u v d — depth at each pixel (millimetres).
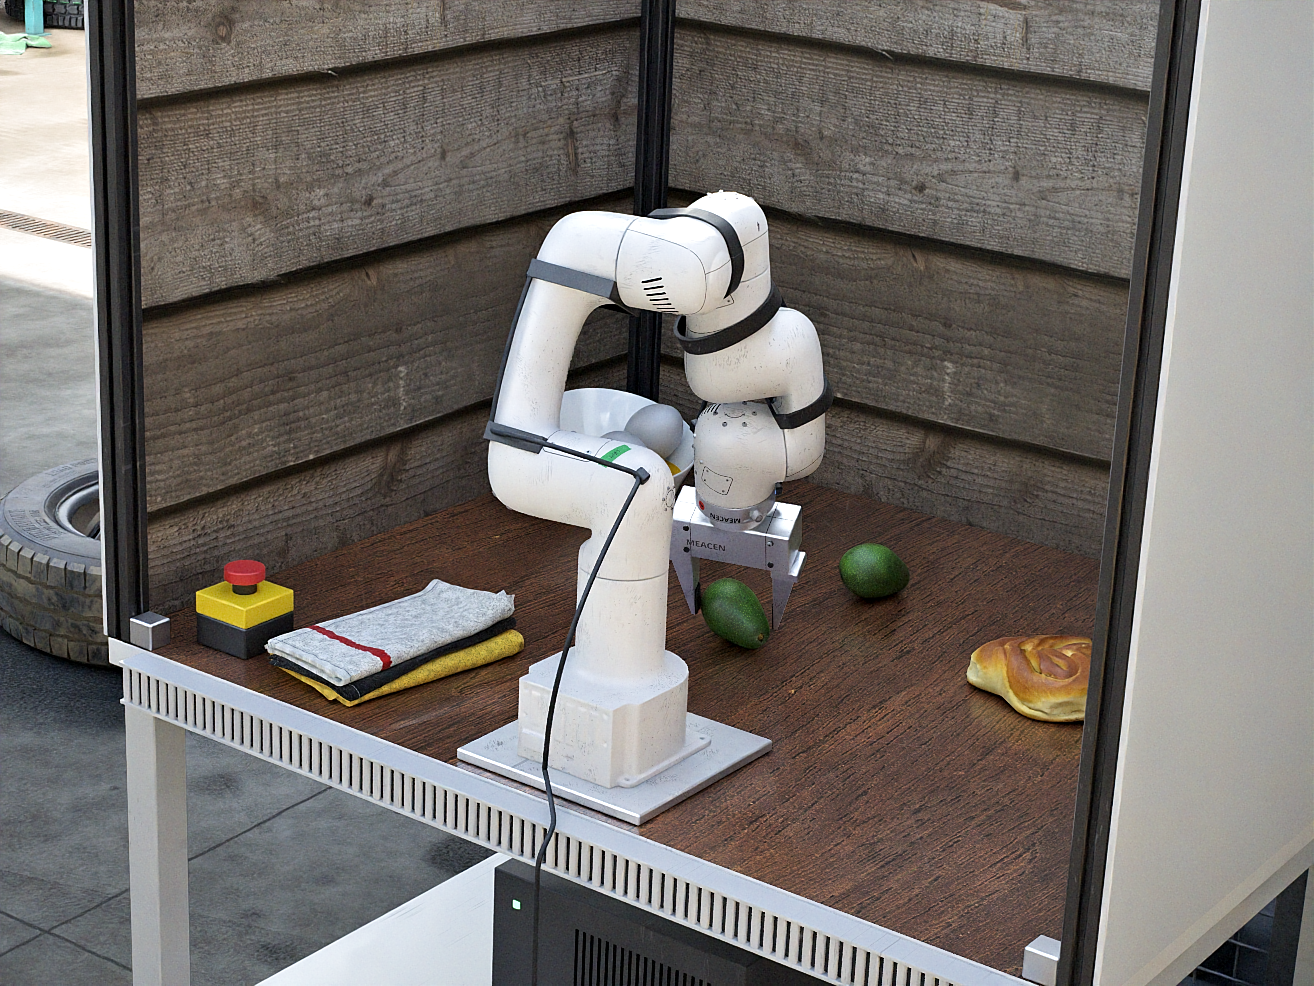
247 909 3459
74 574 4129
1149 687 1877
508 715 2394
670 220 2256
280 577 2701
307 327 2666
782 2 2923
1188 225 1745
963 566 2818
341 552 2778
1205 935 2143
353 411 2755
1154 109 1732
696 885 2107
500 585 2706
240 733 2405
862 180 2917
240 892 3503
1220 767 2034
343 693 2394
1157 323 1769
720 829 2191
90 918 3420
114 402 2441
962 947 2016
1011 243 2822
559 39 2896
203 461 2586
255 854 3611
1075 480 2847
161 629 2506
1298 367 1973
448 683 2458
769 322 2354
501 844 2232
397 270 2761
